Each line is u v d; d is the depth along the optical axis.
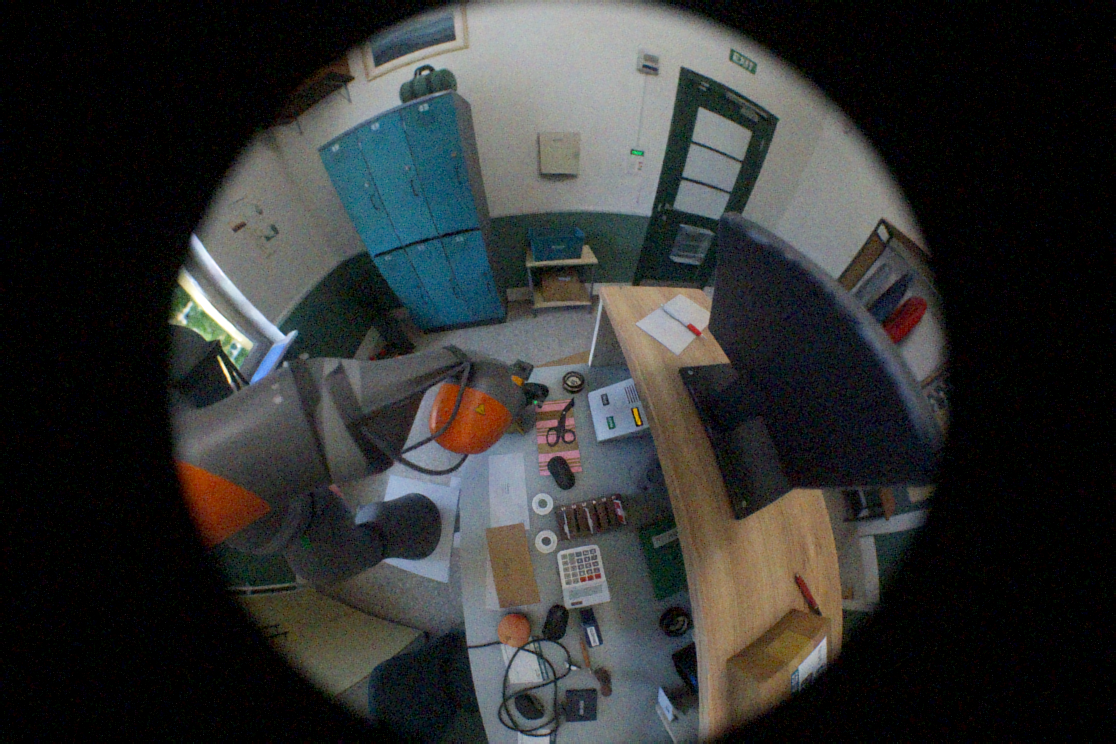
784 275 0.097
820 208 0.799
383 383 0.159
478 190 1.046
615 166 1.126
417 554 0.447
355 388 0.135
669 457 0.248
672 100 0.635
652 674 0.213
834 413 0.081
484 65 0.432
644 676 0.213
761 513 0.190
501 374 0.292
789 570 0.134
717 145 0.866
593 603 0.328
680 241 1.695
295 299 0.884
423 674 0.225
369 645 0.331
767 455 0.225
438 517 0.539
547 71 0.522
